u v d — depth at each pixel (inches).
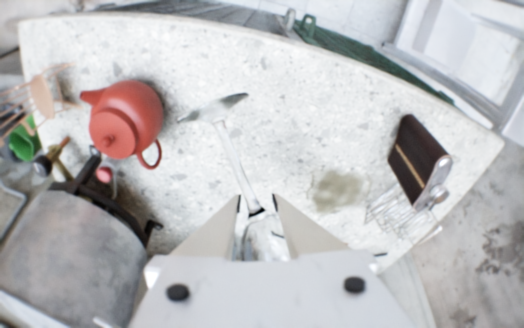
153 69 10.17
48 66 8.92
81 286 8.00
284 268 2.50
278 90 11.24
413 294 26.59
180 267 2.44
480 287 43.65
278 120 12.34
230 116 12.11
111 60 9.58
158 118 10.02
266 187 15.53
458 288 50.86
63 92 10.27
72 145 12.75
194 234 4.31
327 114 12.14
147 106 9.21
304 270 2.45
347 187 15.71
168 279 2.19
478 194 52.87
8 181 20.95
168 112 11.78
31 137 14.85
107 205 11.94
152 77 10.44
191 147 13.31
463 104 46.51
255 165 14.30
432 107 11.69
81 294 7.79
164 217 17.58
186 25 9.00
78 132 12.14
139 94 9.00
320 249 3.71
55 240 8.25
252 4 34.79
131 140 8.96
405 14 31.17
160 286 2.06
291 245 4.19
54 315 6.14
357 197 16.45
